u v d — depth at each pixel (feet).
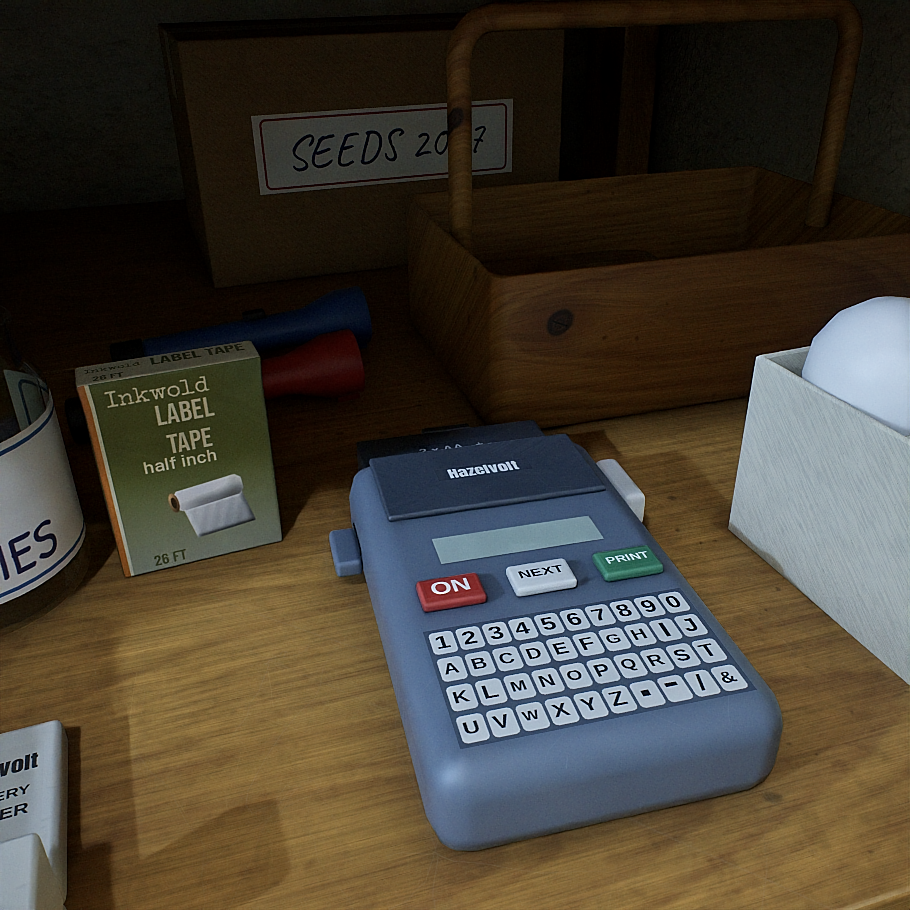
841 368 1.067
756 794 0.900
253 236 2.282
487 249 2.055
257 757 0.952
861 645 1.091
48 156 3.042
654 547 1.073
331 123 2.219
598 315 1.512
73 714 1.010
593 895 0.806
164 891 0.816
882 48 2.039
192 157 2.199
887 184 2.088
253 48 2.083
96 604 1.183
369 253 2.408
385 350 1.935
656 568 1.009
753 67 2.499
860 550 1.064
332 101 2.197
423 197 1.955
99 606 1.179
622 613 0.957
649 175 2.086
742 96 2.567
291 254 2.337
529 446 1.268
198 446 1.184
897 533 1.004
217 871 0.833
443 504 1.137
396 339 1.990
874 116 2.094
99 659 1.089
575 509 1.140
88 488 1.445
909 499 0.978
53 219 2.971
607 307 1.510
